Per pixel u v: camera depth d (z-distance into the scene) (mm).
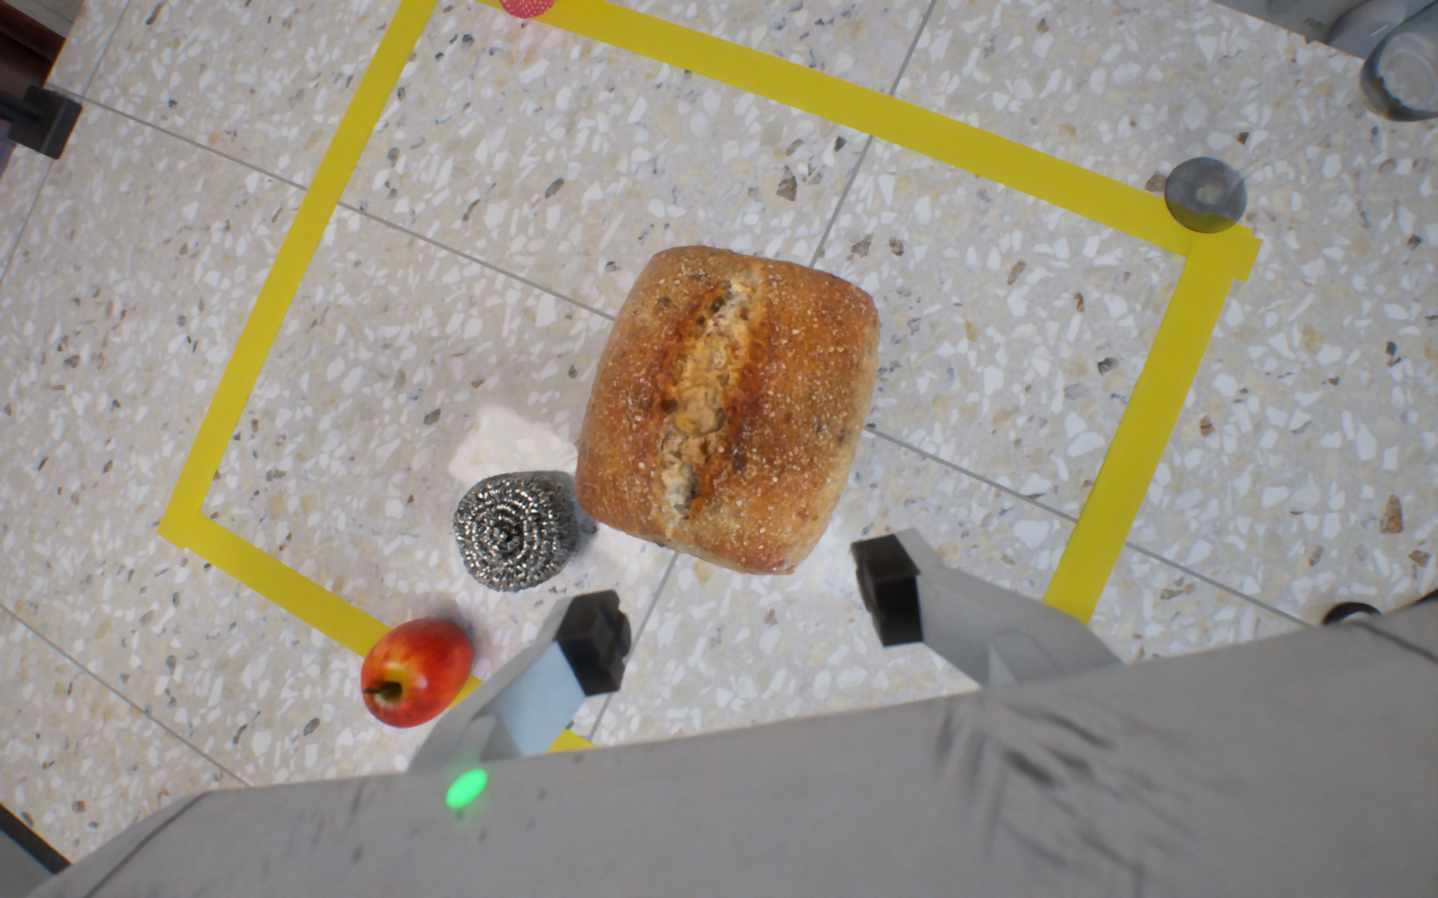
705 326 217
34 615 368
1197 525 274
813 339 216
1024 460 287
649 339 221
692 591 307
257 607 343
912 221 300
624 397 221
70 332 375
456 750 69
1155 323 281
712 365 210
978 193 296
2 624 372
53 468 371
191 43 373
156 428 360
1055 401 286
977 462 290
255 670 341
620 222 323
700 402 208
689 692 304
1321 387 268
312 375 345
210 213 363
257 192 358
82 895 51
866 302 240
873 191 304
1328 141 273
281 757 336
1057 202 290
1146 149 286
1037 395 288
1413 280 264
